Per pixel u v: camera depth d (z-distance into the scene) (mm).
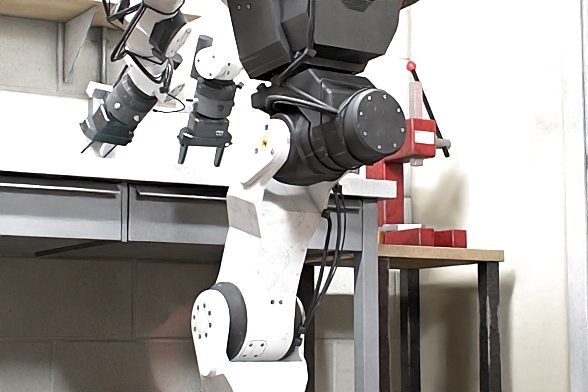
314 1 2134
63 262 3203
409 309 3563
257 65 2266
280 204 2307
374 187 2849
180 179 2609
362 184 2833
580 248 3137
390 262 3321
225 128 2887
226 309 2302
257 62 2262
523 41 3380
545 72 3300
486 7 3519
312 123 2160
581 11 3196
